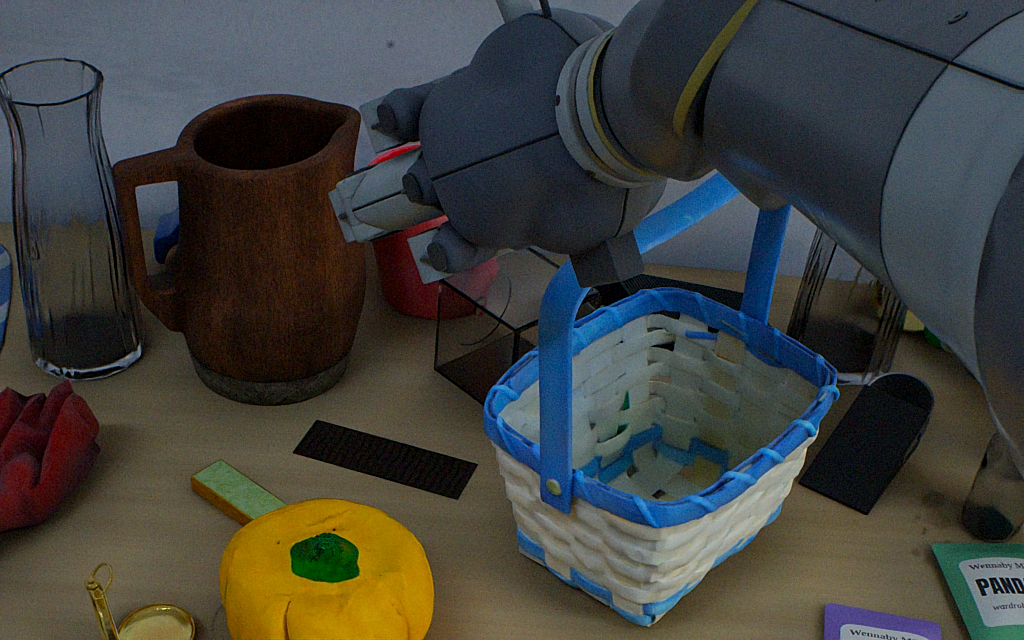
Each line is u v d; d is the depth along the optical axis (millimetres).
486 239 573
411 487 899
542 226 568
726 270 1096
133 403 947
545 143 532
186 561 844
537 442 841
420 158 589
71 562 840
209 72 1017
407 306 1023
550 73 528
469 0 966
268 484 895
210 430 930
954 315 235
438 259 587
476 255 594
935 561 874
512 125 532
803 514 898
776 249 797
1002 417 213
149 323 1012
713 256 1105
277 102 888
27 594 820
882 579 860
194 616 814
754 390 848
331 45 997
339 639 735
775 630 826
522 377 808
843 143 290
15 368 970
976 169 223
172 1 978
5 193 1101
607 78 480
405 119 570
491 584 842
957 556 861
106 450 912
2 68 1022
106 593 823
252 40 997
